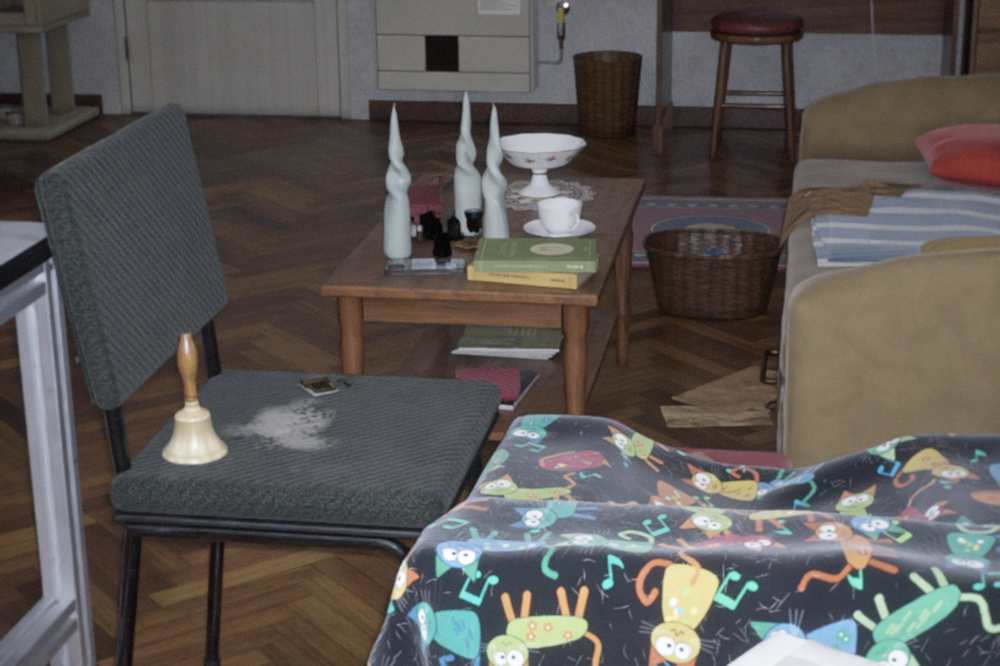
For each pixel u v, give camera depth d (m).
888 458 2.283
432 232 3.548
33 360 2.430
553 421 2.357
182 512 2.253
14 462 3.611
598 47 6.608
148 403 3.924
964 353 2.748
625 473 2.267
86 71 6.954
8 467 3.586
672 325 4.403
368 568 3.131
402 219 3.398
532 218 3.709
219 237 5.231
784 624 1.673
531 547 1.743
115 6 6.861
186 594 3.043
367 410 2.470
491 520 1.811
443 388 2.551
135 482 2.253
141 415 3.855
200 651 2.852
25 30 6.425
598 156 6.186
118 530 3.294
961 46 6.399
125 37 6.892
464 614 1.729
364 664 2.806
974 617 1.648
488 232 3.416
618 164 6.067
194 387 2.299
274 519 2.240
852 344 2.771
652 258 4.439
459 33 6.517
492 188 3.398
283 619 2.953
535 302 3.215
